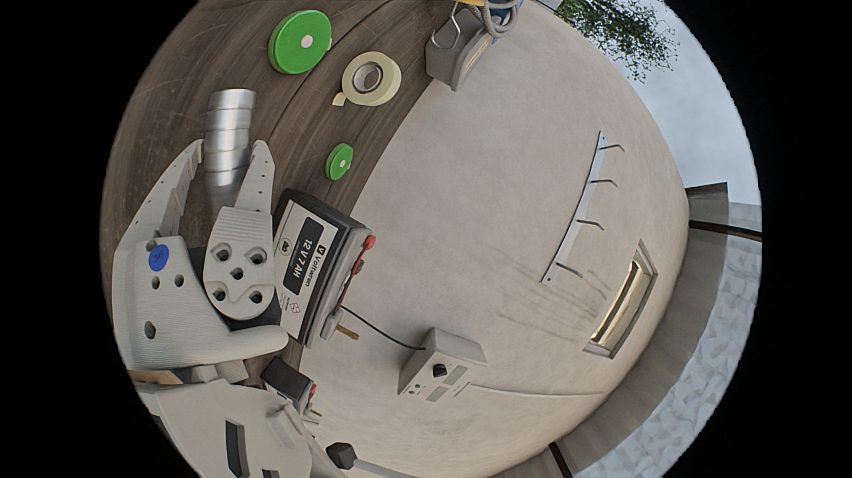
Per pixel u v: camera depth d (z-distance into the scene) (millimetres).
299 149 143
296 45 56
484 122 377
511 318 450
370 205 395
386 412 497
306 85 100
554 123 380
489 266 426
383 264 415
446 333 433
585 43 319
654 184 417
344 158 220
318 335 173
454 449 575
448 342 398
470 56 219
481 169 394
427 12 135
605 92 359
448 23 185
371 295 425
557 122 380
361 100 141
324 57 93
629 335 524
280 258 153
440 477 698
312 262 157
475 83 360
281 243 152
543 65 349
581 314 467
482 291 434
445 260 419
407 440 541
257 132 85
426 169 389
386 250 411
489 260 424
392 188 392
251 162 59
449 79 275
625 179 409
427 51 217
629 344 538
